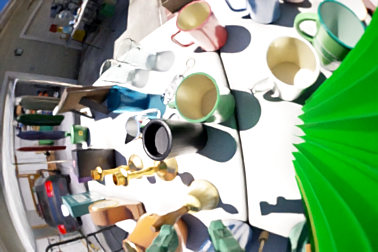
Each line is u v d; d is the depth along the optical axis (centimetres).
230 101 24.4
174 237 13.4
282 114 22.5
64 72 298.8
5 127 187.2
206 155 31.2
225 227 13.5
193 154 33.1
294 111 21.2
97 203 44.1
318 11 9.2
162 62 39.2
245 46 26.1
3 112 155.0
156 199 39.8
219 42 27.2
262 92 24.7
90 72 265.8
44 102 125.1
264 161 24.2
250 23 25.0
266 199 23.2
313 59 13.0
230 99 24.4
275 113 23.3
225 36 26.8
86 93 43.3
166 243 11.5
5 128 194.5
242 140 27.2
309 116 14.3
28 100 105.8
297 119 20.8
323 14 10.4
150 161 41.1
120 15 211.0
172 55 37.2
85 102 47.0
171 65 37.3
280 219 20.9
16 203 176.4
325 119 9.9
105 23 251.9
